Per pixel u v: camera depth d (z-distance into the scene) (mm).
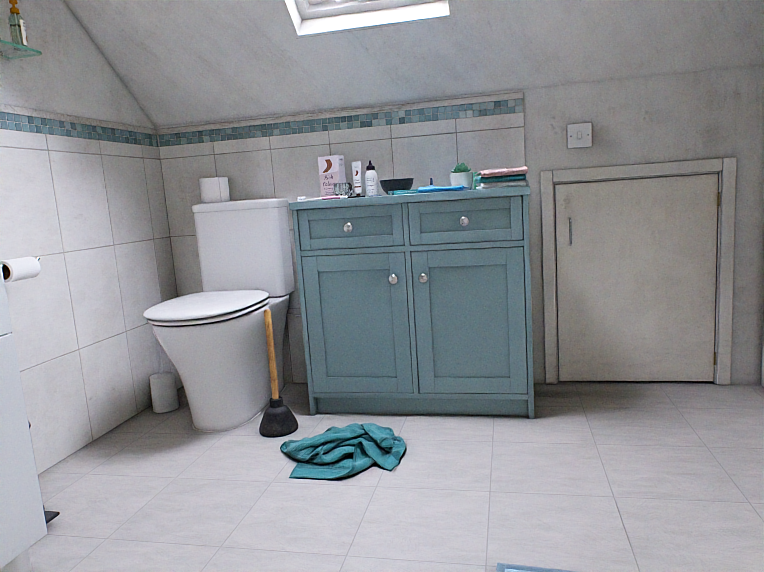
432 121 2204
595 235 2160
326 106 2276
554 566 1193
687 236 2095
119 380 2163
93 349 2035
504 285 1903
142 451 1904
